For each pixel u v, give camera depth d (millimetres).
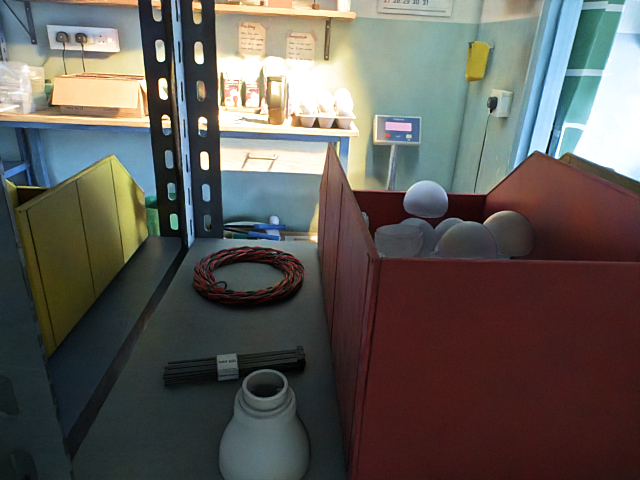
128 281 471
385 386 229
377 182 2329
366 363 223
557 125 1665
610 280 212
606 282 212
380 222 569
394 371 226
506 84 1751
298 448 264
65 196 362
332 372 356
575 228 388
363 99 2162
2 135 2172
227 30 2024
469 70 1897
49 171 2249
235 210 2363
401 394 232
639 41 2101
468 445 250
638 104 2216
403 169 2306
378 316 212
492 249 380
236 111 1880
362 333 226
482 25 2007
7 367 175
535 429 248
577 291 213
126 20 1995
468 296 211
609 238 347
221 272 499
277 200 2349
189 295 451
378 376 227
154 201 2042
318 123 1729
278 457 255
